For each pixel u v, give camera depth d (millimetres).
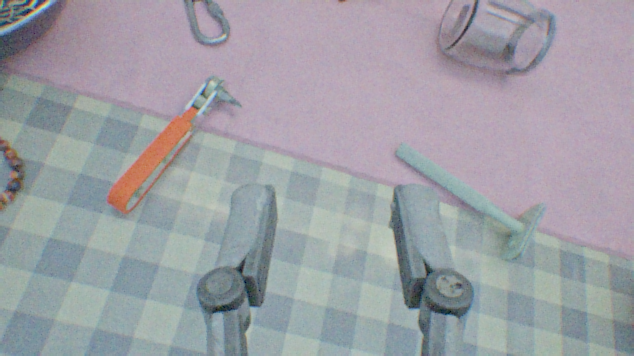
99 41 358
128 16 372
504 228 384
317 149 368
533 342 352
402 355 325
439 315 109
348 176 367
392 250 353
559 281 377
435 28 448
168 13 382
